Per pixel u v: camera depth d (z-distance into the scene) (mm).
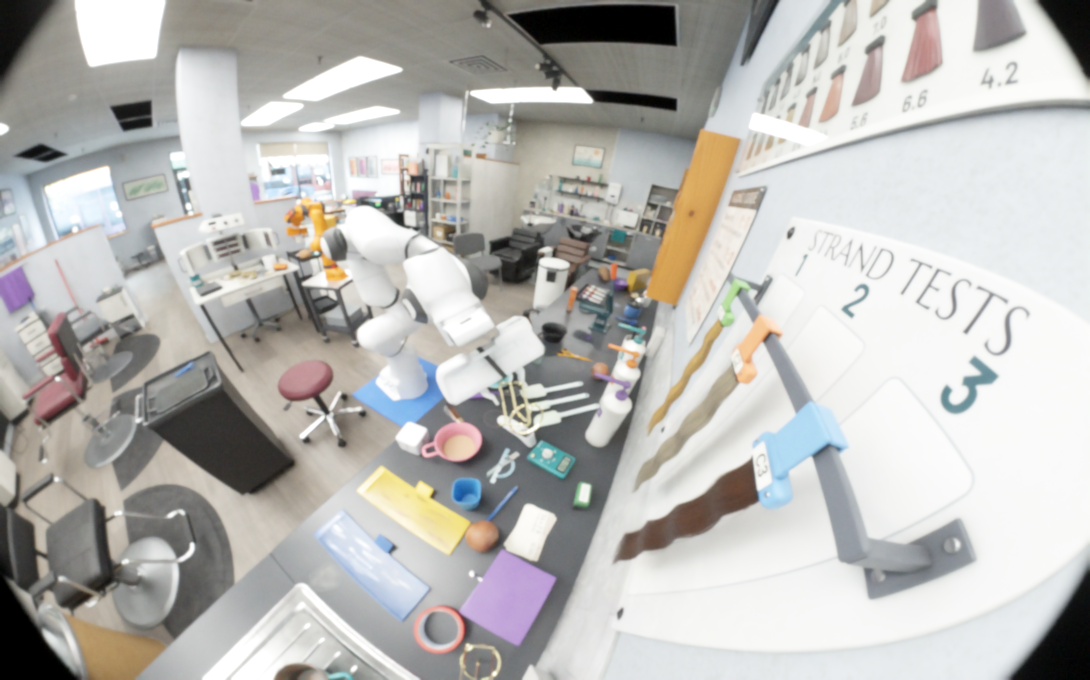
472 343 2566
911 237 90
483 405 871
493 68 2196
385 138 5749
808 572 71
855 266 126
